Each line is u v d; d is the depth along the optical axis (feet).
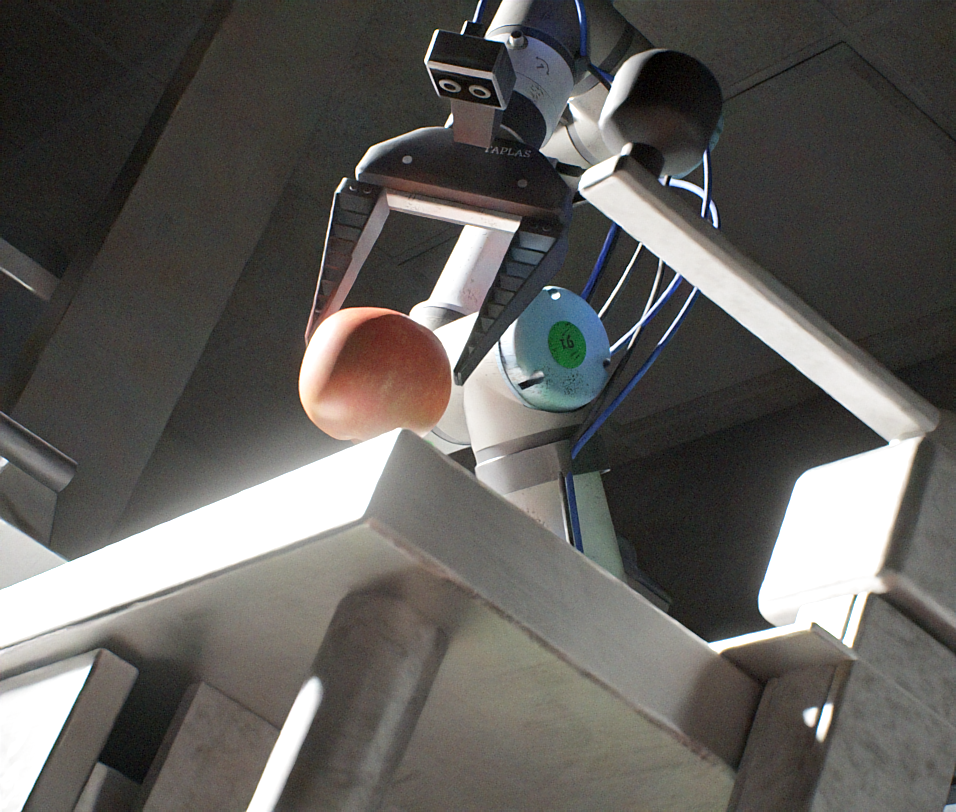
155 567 2.884
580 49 4.659
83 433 8.060
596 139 4.897
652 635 2.672
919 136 11.907
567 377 4.433
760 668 2.737
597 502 4.480
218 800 2.974
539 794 2.934
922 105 11.735
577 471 4.419
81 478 8.012
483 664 2.671
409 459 2.529
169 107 8.697
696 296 4.465
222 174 8.672
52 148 14.852
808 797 2.557
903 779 2.644
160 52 13.584
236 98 8.796
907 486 2.762
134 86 13.974
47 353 8.054
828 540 2.816
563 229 4.378
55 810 2.895
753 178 12.645
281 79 8.944
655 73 2.743
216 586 2.746
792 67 11.806
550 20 4.654
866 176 12.309
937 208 12.326
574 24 4.682
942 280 12.815
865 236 12.728
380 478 2.508
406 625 2.595
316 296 4.340
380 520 2.487
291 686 2.920
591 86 4.774
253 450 17.336
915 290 12.971
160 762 2.952
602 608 2.638
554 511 4.438
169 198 8.507
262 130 8.831
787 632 2.650
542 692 2.679
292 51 9.009
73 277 8.314
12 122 14.761
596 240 13.612
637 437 15.322
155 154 8.518
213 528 2.807
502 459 4.448
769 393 14.364
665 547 14.537
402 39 12.735
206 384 16.741
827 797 2.568
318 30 9.110
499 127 4.498
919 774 2.662
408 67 12.920
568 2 4.694
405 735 2.571
